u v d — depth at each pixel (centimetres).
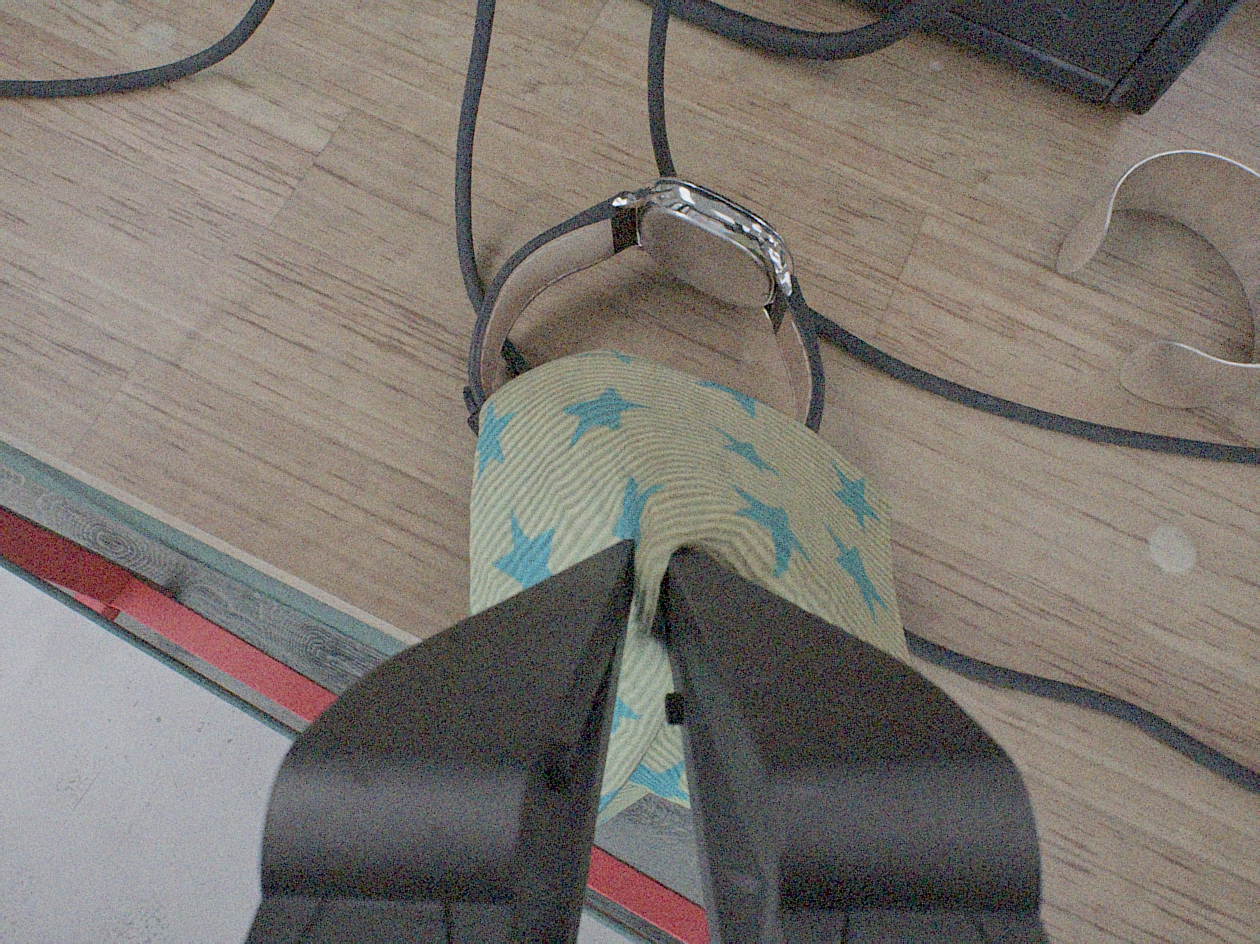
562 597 11.3
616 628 12.6
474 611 18.7
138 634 108.9
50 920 31.4
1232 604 22.1
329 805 7.0
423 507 21.5
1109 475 22.9
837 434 22.8
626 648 14.5
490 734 7.7
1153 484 23.0
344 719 7.8
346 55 25.3
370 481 21.6
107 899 31.7
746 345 23.4
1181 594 22.1
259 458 21.6
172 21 25.3
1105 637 21.7
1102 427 22.9
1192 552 22.5
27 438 21.4
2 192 23.3
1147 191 24.6
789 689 8.5
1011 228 25.0
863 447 22.7
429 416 22.2
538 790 7.6
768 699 8.3
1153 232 25.3
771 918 7.1
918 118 26.0
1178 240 25.3
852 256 24.4
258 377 22.3
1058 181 25.6
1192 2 22.4
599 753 11.6
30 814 32.3
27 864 31.8
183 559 112.0
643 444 15.1
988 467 22.8
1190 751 20.6
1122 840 20.3
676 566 12.7
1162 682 21.4
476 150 24.6
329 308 22.9
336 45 25.4
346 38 25.5
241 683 108.0
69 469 23.0
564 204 24.3
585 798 11.1
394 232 23.7
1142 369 22.8
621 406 16.4
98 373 22.0
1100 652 21.5
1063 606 21.8
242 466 21.5
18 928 31.2
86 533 112.2
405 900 7.0
